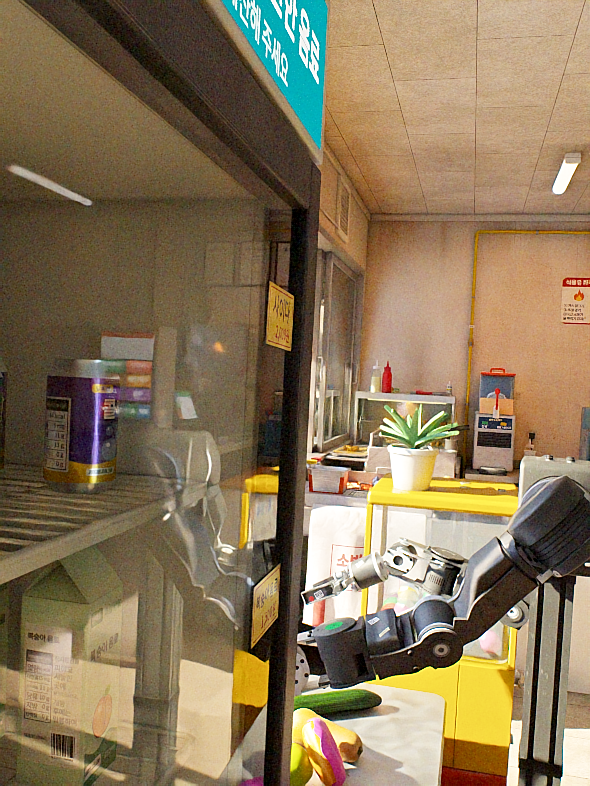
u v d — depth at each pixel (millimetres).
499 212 4636
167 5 382
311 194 732
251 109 530
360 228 4586
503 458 4379
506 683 1452
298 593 776
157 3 371
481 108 2884
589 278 4564
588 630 3144
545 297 4630
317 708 1306
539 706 1052
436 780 1125
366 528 1516
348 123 3140
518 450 4681
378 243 4880
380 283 4880
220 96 467
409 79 2640
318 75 729
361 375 4918
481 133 3176
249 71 541
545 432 4640
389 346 4871
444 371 4786
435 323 4797
